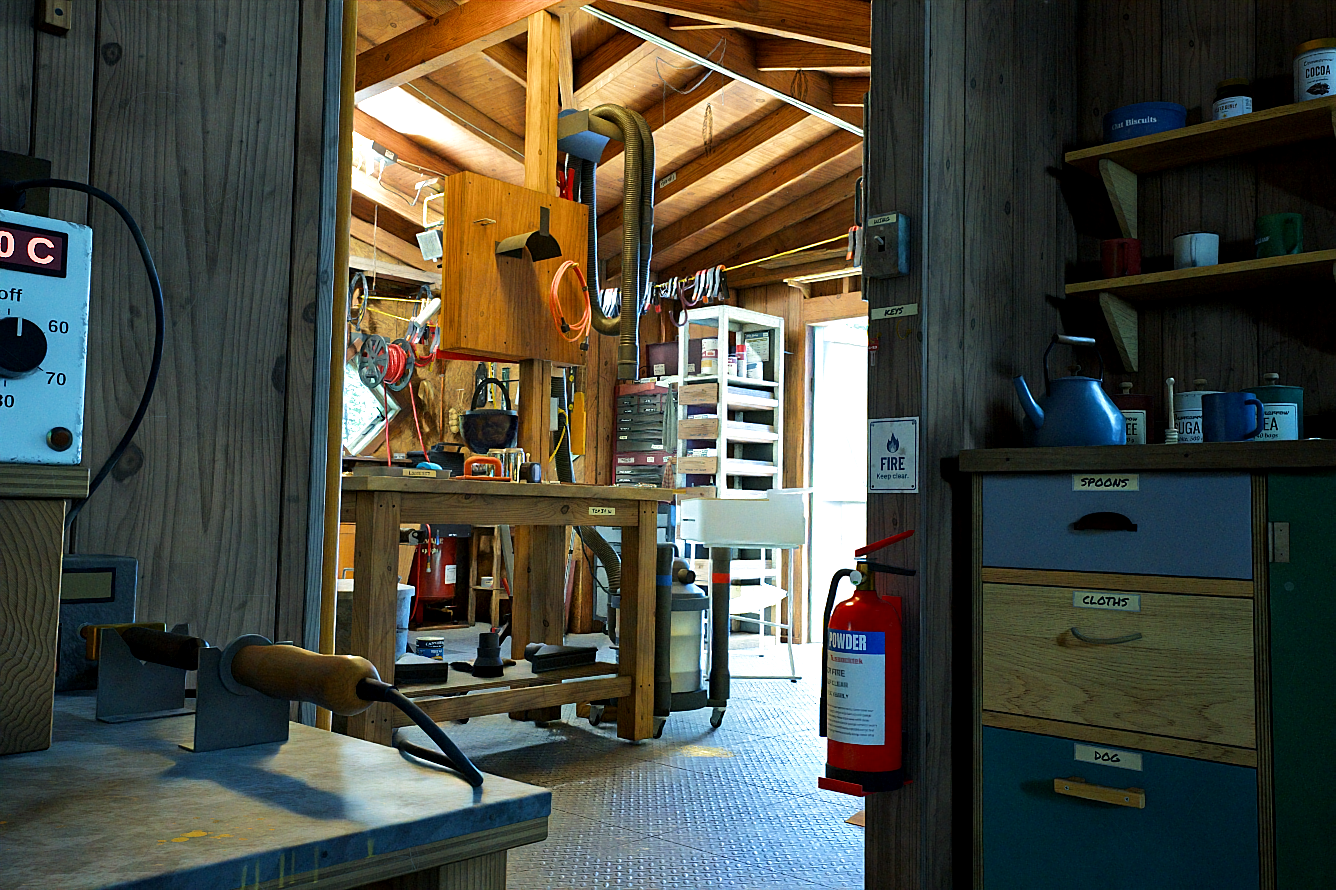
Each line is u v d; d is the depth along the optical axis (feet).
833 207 23.836
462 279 13.549
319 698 2.065
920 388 6.937
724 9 14.979
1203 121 7.987
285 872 1.648
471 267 13.647
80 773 2.087
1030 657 6.615
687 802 10.237
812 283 24.087
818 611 23.545
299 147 4.009
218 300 3.781
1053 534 6.565
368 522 10.367
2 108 3.343
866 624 6.557
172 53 3.702
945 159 7.212
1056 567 6.541
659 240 24.371
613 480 25.002
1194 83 8.046
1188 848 5.973
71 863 1.563
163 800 1.901
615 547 24.180
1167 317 8.066
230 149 3.829
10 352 2.189
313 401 4.020
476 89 19.113
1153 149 7.714
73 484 2.314
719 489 22.128
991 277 7.599
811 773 11.513
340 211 4.301
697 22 16.093
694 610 13.511
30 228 2.276
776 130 20.177
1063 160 8.436
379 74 17.272
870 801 7.002
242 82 3.868
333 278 4.094
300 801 1.905
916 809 6.784
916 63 7.102
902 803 6.850
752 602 19.498
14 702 2.242
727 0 14.987
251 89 3.890
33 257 2.277
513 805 1.946
